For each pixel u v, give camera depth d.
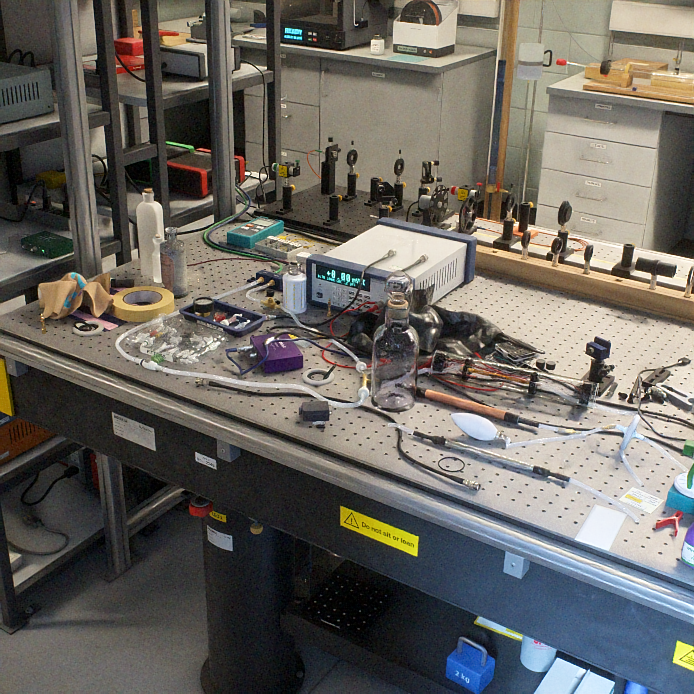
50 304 2.062
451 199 5.107
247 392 1.781
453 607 2.224
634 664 1.447
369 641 2.123
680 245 4.967
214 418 1.737
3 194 2.882
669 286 2.230
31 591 2.544
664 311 2.129
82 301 2.090
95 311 2.045
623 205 4.311
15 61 2.798
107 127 2.367
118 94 2.517
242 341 1.979
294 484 1.708
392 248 2.182
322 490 1.675
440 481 1.547
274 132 2.905
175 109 6.000
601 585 1.386
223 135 2.596
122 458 1.955
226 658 2.245
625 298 2.168
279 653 2.258
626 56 4.758
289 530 1.759
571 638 1.494
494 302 2.177
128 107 3.193
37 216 2.581
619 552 1.396
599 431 1.685
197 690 2.345
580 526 1.449
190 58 2.644
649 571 1.374
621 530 1.442
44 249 2.357
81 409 1.971
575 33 4.877
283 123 5.285
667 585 1.352
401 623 2.175
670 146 4.314
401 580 1.648
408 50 4.897
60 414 2.018
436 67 4.638
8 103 2.199
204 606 2.607
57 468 3.015
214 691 2.324
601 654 1.473
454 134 4.945
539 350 1.885
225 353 1.930
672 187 4.524
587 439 1.667
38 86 2.252
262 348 1.889
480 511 1.502
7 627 2.516
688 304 2.094
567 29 4.892
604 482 1.553
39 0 2.813
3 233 2.510
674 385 1.846
